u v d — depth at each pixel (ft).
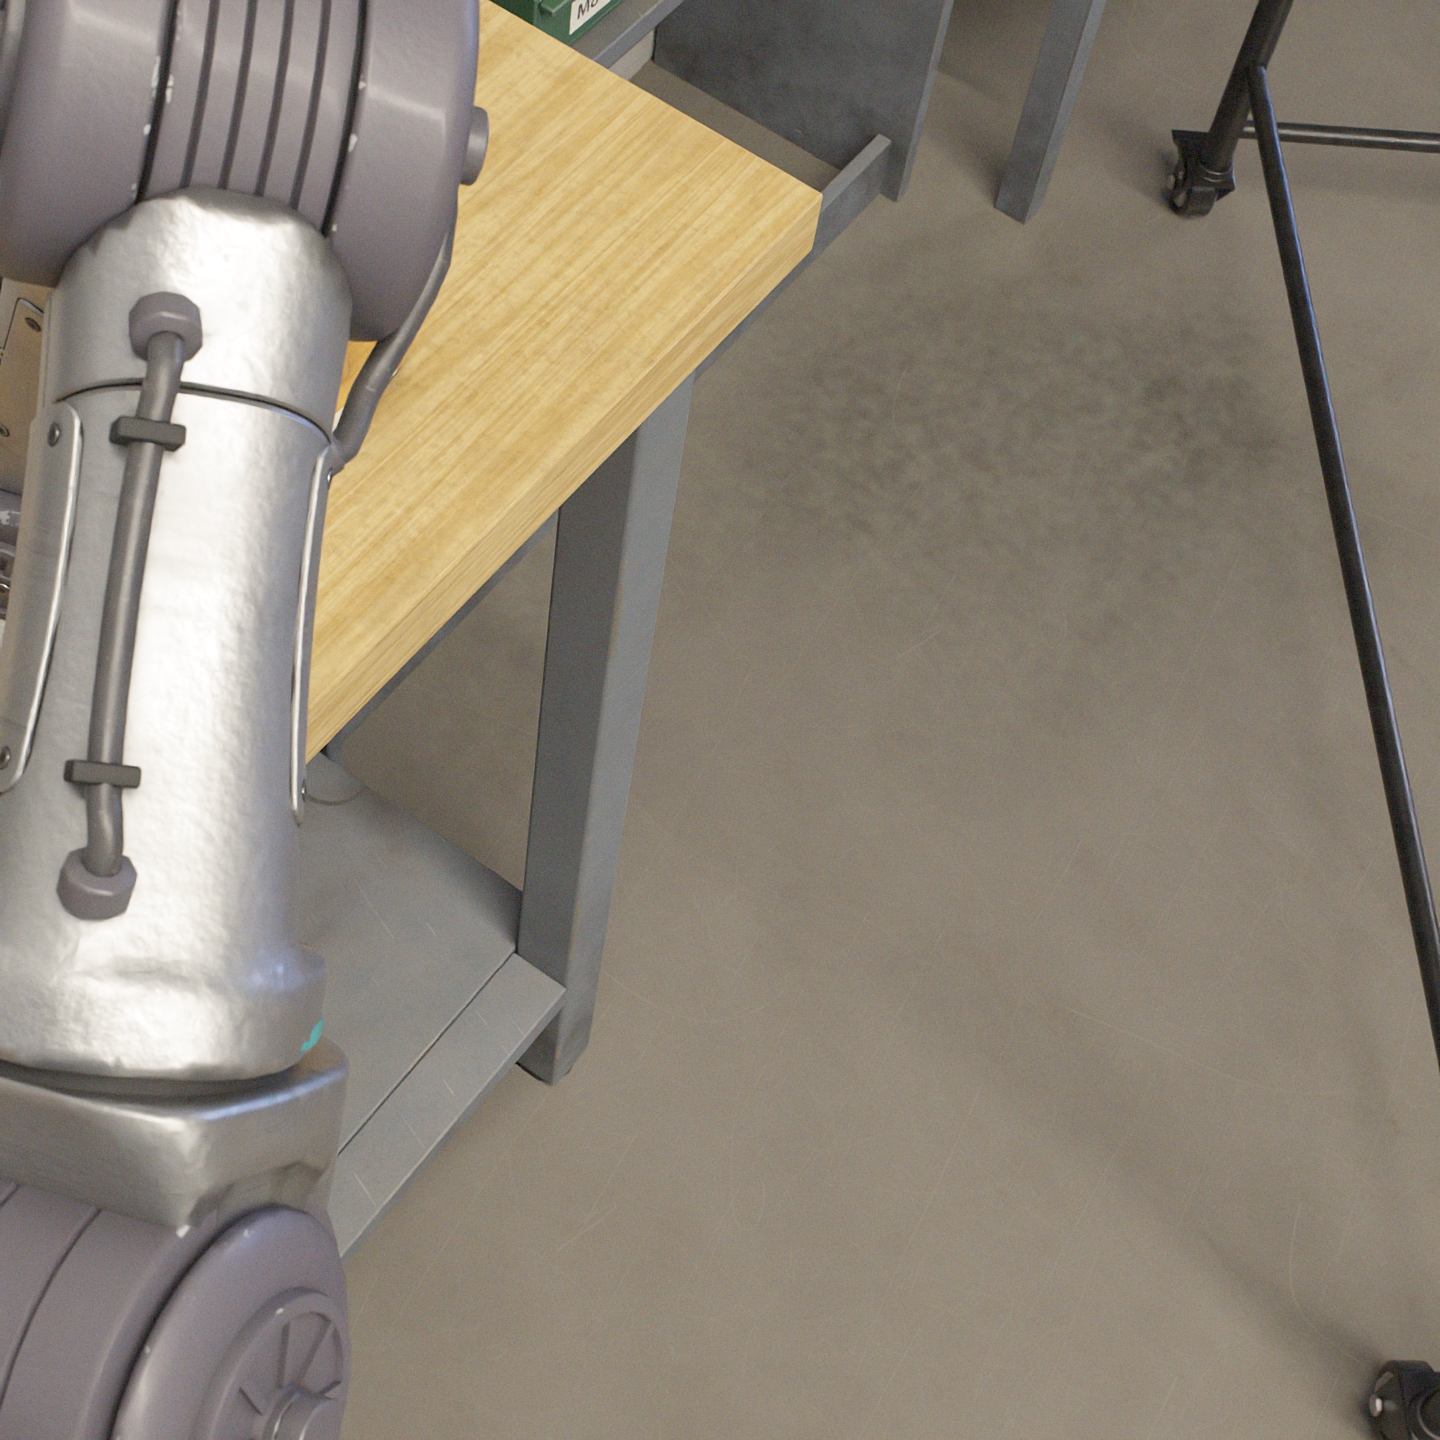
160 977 1.362
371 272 1.462
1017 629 6.803
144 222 1.390
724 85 7.746
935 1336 5.664
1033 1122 5.989
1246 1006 6.234
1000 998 6.165
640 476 3.875
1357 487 7.232
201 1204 1.389
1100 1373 5.661
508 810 6.298
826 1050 6.030
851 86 7.421
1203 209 7.665
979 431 7.181
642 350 3.305
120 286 1.393
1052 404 7.272
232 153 1.393
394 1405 5.434
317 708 2.952
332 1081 1.490
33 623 1.400
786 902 6.245
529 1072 5.892
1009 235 7.634
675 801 6.370
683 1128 5.874
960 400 7.238
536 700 6.491
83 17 1.344
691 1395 5.523
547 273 3.361
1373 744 6.729
